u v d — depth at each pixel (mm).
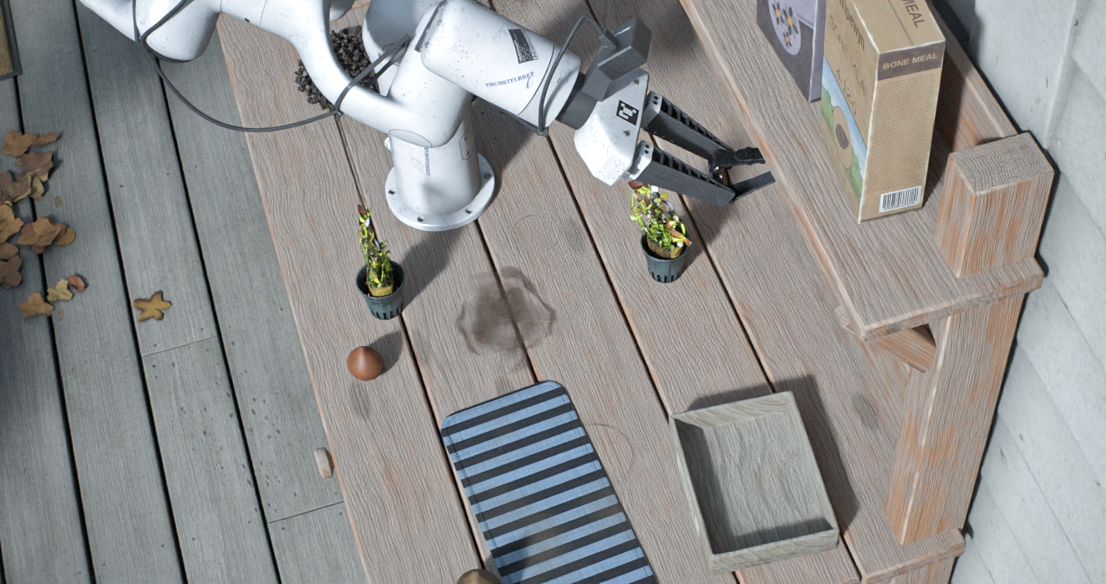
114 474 2840
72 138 3316
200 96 3368
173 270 3103
